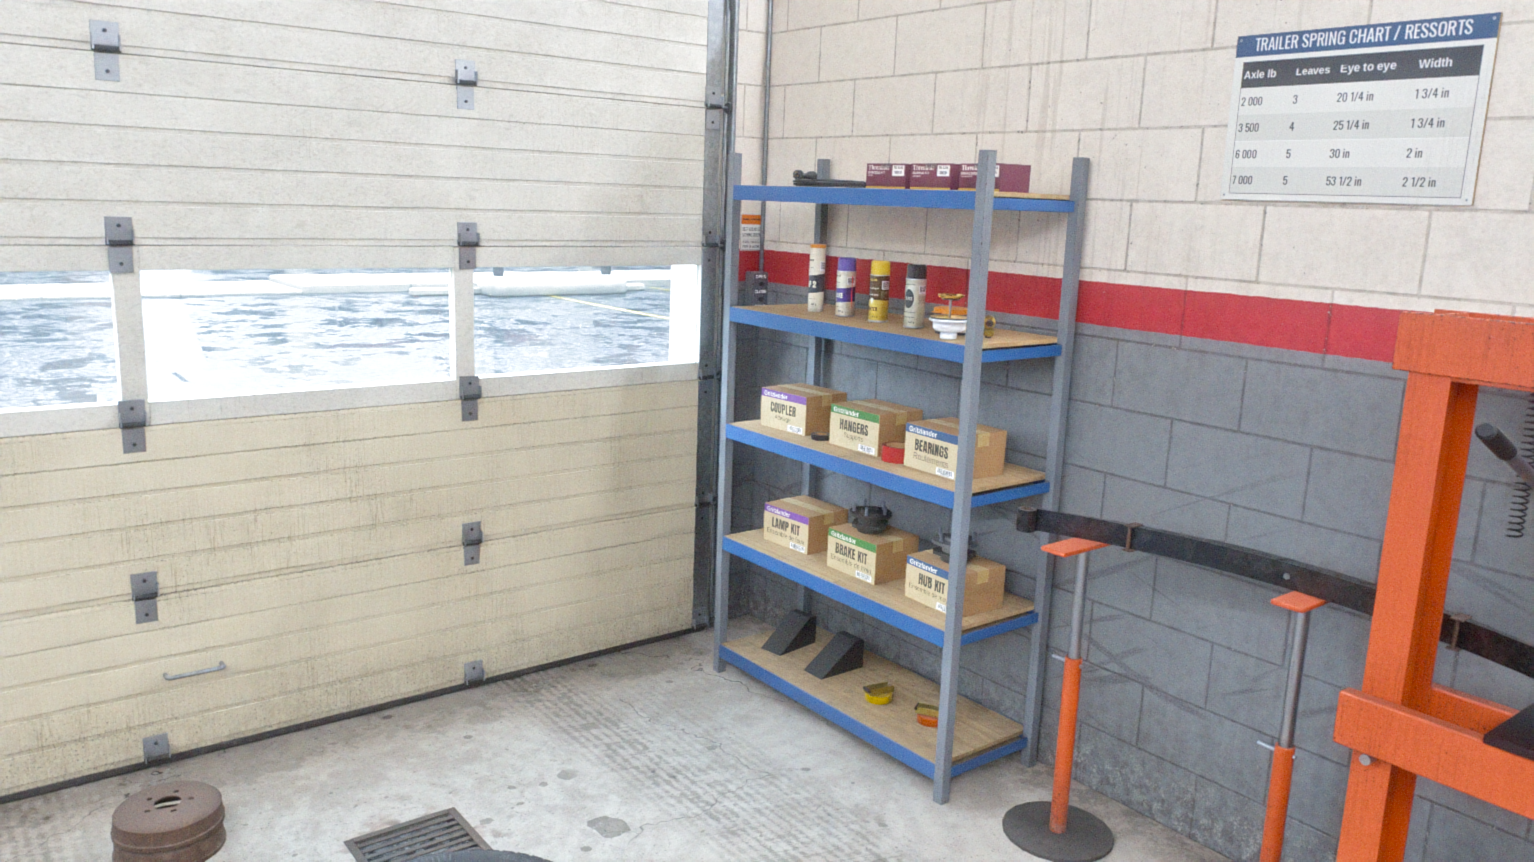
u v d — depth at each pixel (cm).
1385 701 240.0
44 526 320.4
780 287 459.2
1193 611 324.2
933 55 383.1
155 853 296.4
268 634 364.3
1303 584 278.3
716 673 434.8
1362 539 284.8
